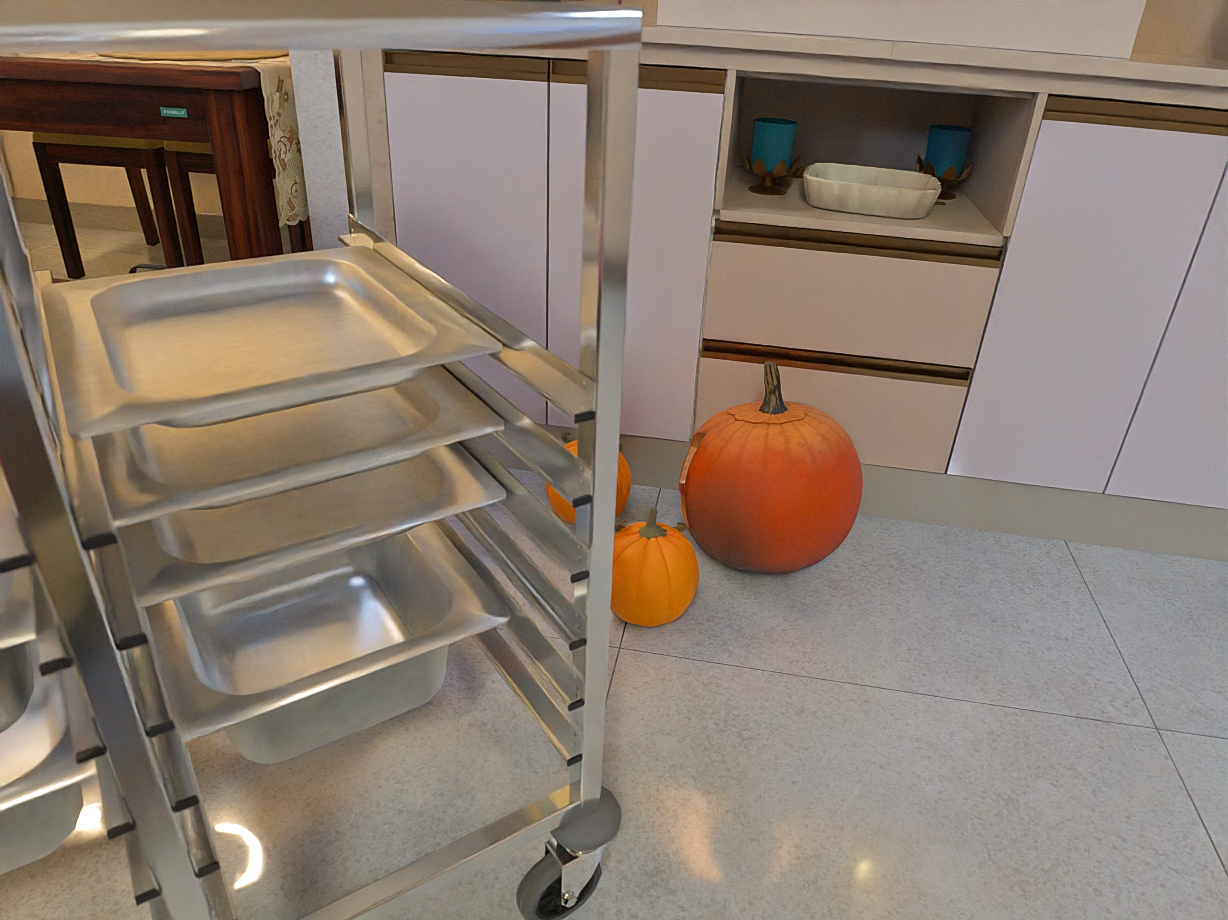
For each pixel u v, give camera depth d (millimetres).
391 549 1023
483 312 736
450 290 786
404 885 744
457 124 1434
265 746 793
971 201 1593
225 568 665
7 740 832
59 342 677
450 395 790
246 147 1434
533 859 983
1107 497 1564
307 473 657
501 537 831
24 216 3240
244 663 944
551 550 712
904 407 1541
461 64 1404
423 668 855
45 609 509
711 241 1479
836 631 1363
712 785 1088
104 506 481
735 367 1562
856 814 1058
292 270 897
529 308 1576
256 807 1025
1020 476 1566
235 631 989
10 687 640
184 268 855
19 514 427
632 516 1631
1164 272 1349
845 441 1402
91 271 2765
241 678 924
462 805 1044
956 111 1664
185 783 577
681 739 1153
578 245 1501
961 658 1320
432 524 990
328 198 1560
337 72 907
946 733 1182
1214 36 1526
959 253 1411
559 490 663
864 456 1603
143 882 587
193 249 2560
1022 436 1528
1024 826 1051
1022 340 1444
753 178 1683
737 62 1313
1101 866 1004
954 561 1548
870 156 1733
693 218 1443
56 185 2540
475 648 1291
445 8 435
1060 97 1257
